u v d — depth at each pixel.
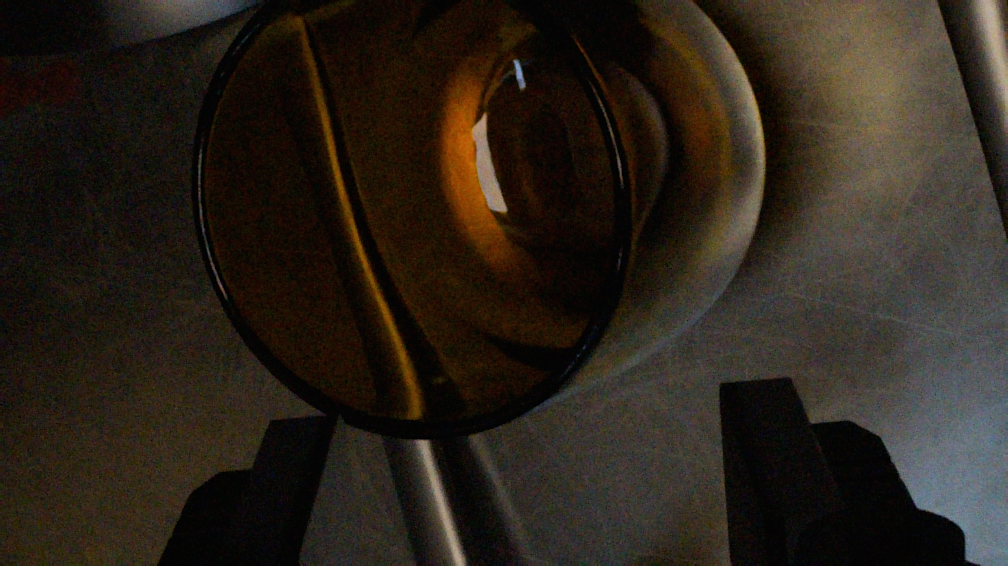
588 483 0.379
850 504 0.159
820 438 0.174
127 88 0.412
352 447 0.402
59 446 0.436
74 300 0.428
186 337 0.416
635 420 0.373
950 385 0.344
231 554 0.150
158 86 0.409
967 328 0.342
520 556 0.388
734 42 0.352
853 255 0.348
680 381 0.367
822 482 0.154
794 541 0.148
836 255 0.350
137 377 0.423
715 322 0.362
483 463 0.389
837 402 0.354
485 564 0.392
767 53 0.350
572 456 0.380
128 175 0.416
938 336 0.344
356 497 0.403
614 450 0.376
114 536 0.433
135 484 0.428
